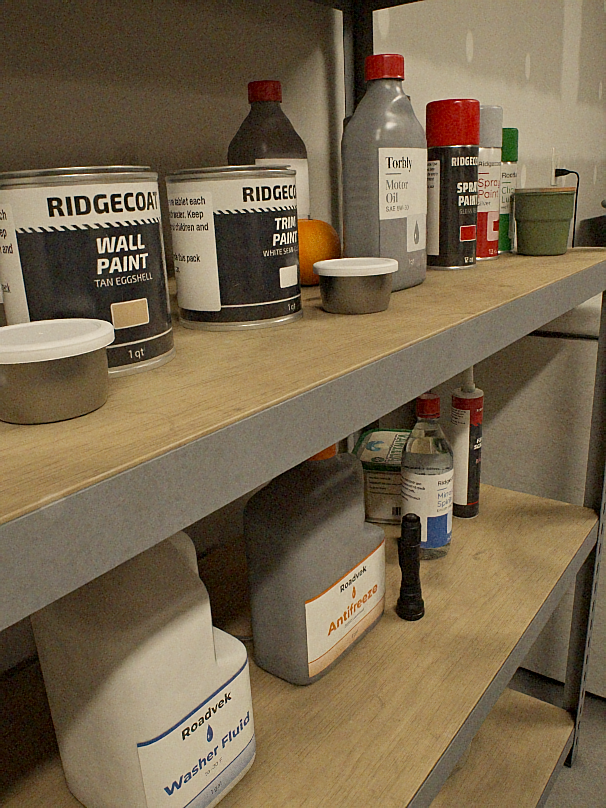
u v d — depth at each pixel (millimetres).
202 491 319
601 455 1096
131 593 521
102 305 401
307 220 726
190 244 525
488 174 877
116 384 401
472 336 552
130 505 285
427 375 495
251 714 636
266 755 665
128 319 412
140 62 849
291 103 1095
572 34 2152
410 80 1383
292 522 694
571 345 1212
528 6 1827
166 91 889
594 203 2638
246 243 517
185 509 312
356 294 569
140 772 536
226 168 505
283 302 546
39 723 718
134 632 501
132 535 288
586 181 2507
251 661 802
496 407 1335
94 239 389
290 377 398
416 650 807
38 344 319
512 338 629
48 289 393
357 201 654
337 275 563
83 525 266
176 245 540
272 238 525
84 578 271
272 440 357
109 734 534
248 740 633
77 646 522
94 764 567
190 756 564
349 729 693
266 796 619
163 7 864
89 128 806
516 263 869
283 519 698
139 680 511
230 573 990
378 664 787
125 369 417
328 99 1172
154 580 537
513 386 1301
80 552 267
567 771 1245
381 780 630
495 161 877
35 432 326
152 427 325
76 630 516
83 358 336
